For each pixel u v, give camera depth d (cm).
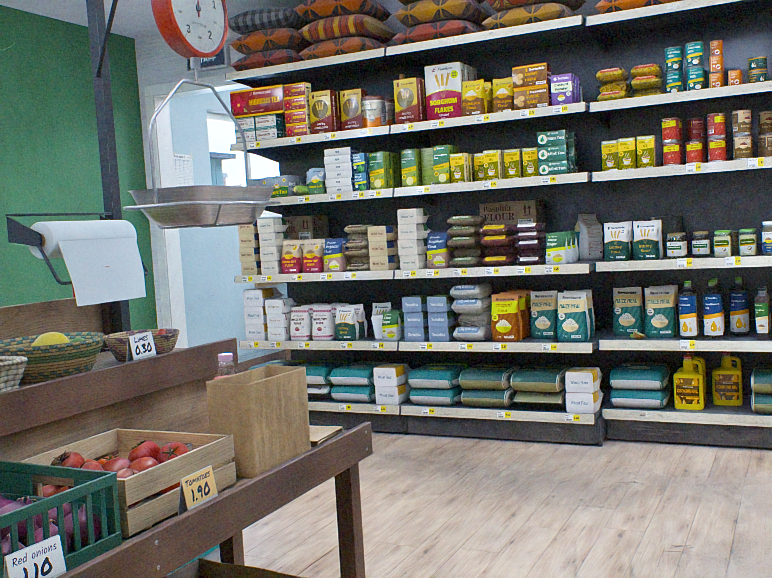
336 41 449.3
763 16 401.9
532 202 436.3
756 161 366.6
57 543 120.9
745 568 257.7
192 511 143.2
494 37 406.1
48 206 507.4
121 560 127.9
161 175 577.5
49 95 510.2
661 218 417.2
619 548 278.0
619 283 441.4
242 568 213.4
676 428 395.5
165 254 580.1
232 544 216.4
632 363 425.2
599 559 270.0
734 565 260.2
